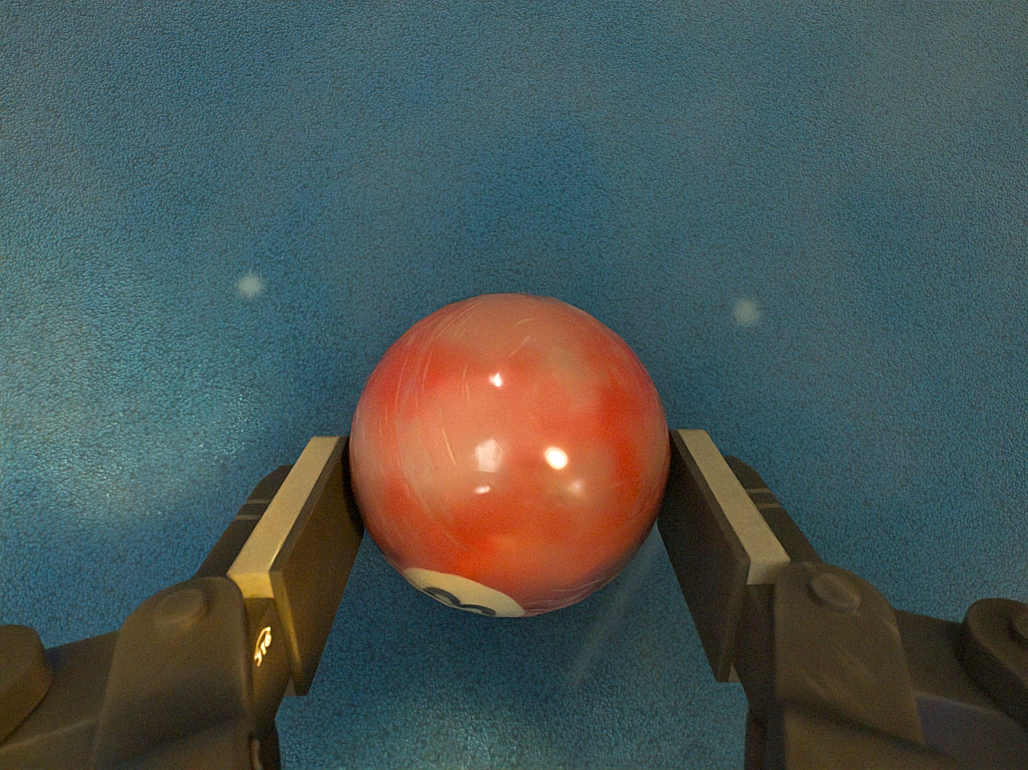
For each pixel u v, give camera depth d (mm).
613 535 83
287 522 80
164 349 133
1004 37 171
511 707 121
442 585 85
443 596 88
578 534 79
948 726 61
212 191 143
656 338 142
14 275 134
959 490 139
